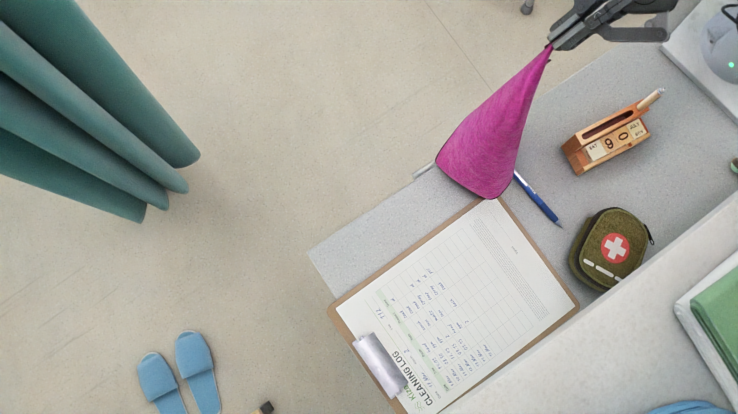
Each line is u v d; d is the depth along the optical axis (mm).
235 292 1778
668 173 923
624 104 944
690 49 943
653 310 457
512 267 898
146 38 1925
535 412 446
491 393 449
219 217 1817
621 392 447
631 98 945
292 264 1789
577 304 888
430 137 1849
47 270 1798
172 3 1945
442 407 864
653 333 454
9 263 1803
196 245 1804
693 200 915
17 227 1823
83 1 1955
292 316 1763
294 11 1931
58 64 963
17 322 1771
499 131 727
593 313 458
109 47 957
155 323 1765
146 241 1808
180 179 1553
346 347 1745
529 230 911
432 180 927
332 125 1861
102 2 1952
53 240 1814
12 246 1813
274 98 1880
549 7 1920
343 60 1898
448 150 895
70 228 1819
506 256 901
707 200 914
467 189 924
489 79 1879
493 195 893
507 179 863
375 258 908
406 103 1870
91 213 1826
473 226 910
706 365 449
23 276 1796
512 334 881
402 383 863
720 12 922
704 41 929
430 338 882
